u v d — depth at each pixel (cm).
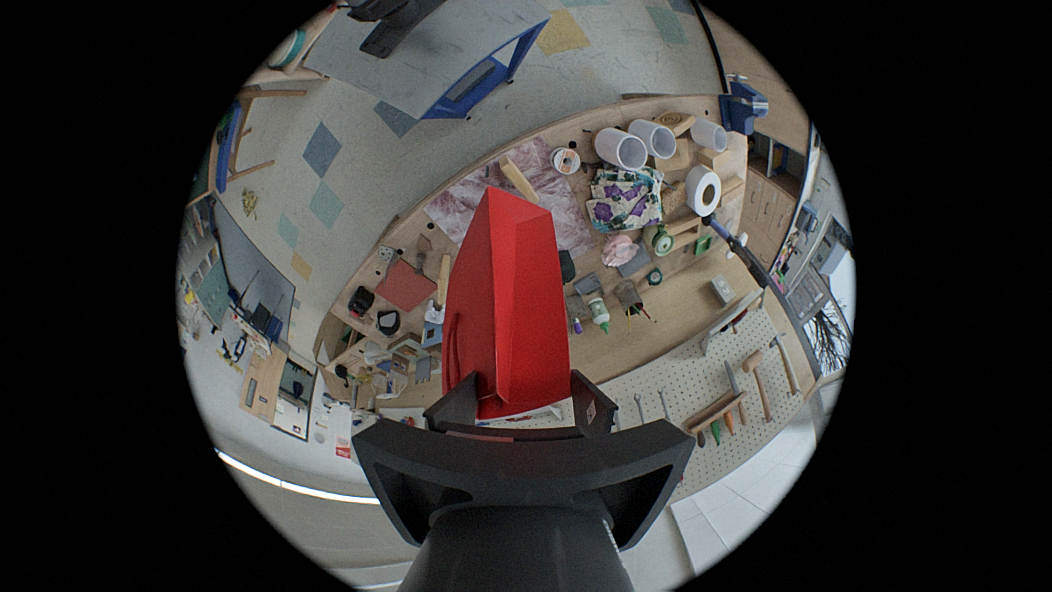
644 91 59.0
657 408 44.5
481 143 90.0
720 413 26.2
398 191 101.2
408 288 57.3
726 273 51.2
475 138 87.3
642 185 34.6
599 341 72.8
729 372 31.7
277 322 159.8
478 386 12.4
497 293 15.7
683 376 46.7
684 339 53.3
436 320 63.5
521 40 19.2
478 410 26.0
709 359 41.2
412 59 13.4
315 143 54.1
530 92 68.8
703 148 28.1
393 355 80.5
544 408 54.7
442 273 46.5
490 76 48.4
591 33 33.6
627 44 34.2
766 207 55.1
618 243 46.2
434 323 67.6
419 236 45.5
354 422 108.5
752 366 24.6
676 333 56.4
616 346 67.9
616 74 54.2
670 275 67.6
